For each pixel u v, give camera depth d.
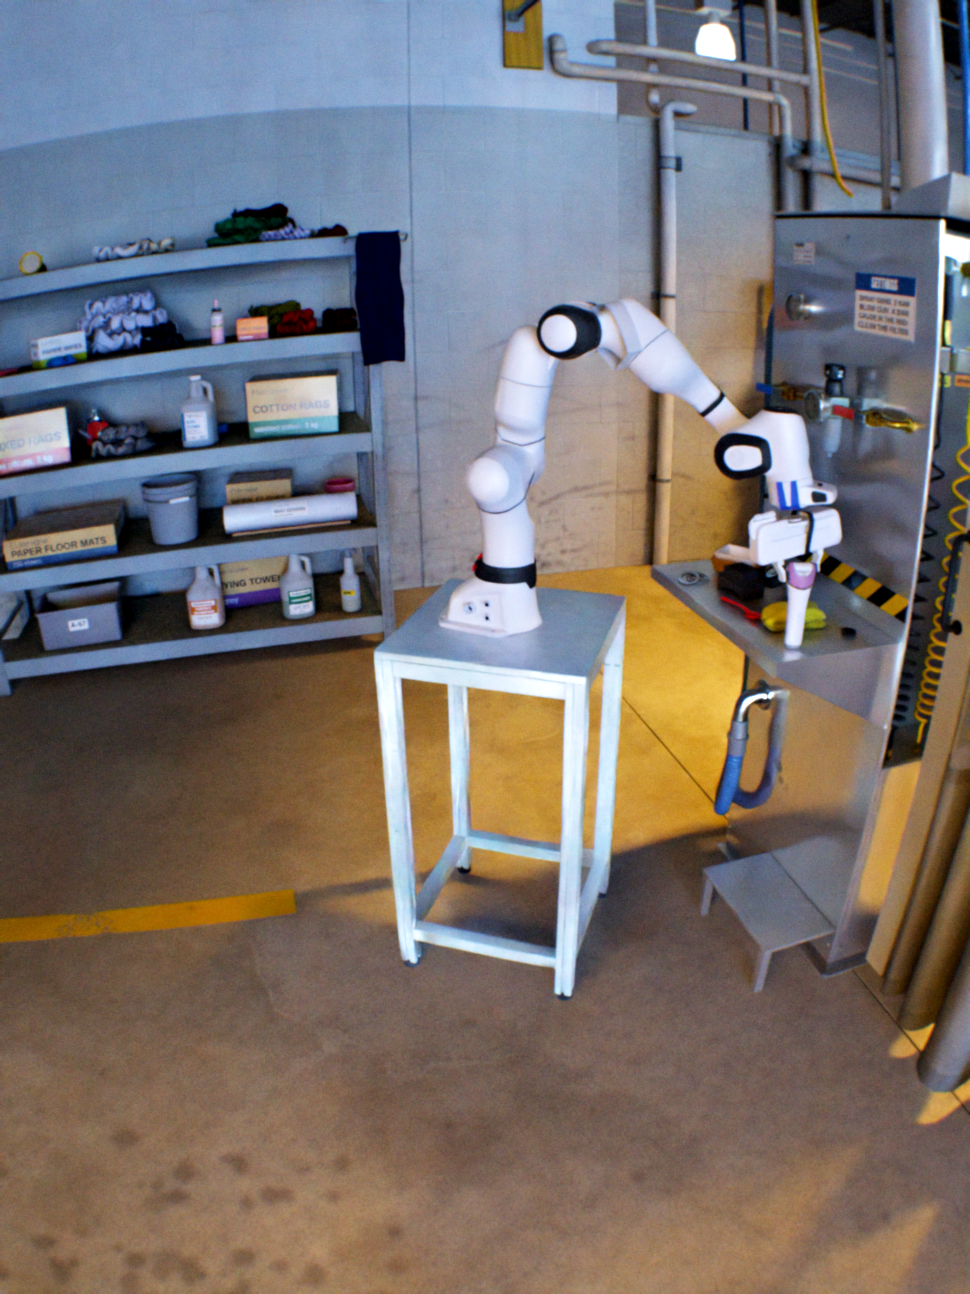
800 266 1.809
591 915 2.334
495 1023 1.980
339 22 3.404
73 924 2.249
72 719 3.373
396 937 2.266
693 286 4.394
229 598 4.006
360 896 2.422
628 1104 1.735
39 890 2.375
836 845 1.986
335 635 3.886
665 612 4.309
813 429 1.891
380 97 3.620
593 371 4.452
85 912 2.302
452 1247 1.411
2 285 2.910
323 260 3.887
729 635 1.789
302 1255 1.378
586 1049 1.893
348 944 2.238
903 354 1.536
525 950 2.025
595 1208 1.488
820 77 1.743
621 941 2.232
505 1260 1.382
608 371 4.472
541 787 2.927
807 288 1.803
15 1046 1.803
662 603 4.419
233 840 2.656
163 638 3.717
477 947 2.058
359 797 2.885
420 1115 1.724
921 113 1.474
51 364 3.123
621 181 4.072
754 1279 1.291
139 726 3.324
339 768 3.051
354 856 2.593
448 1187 1.547
